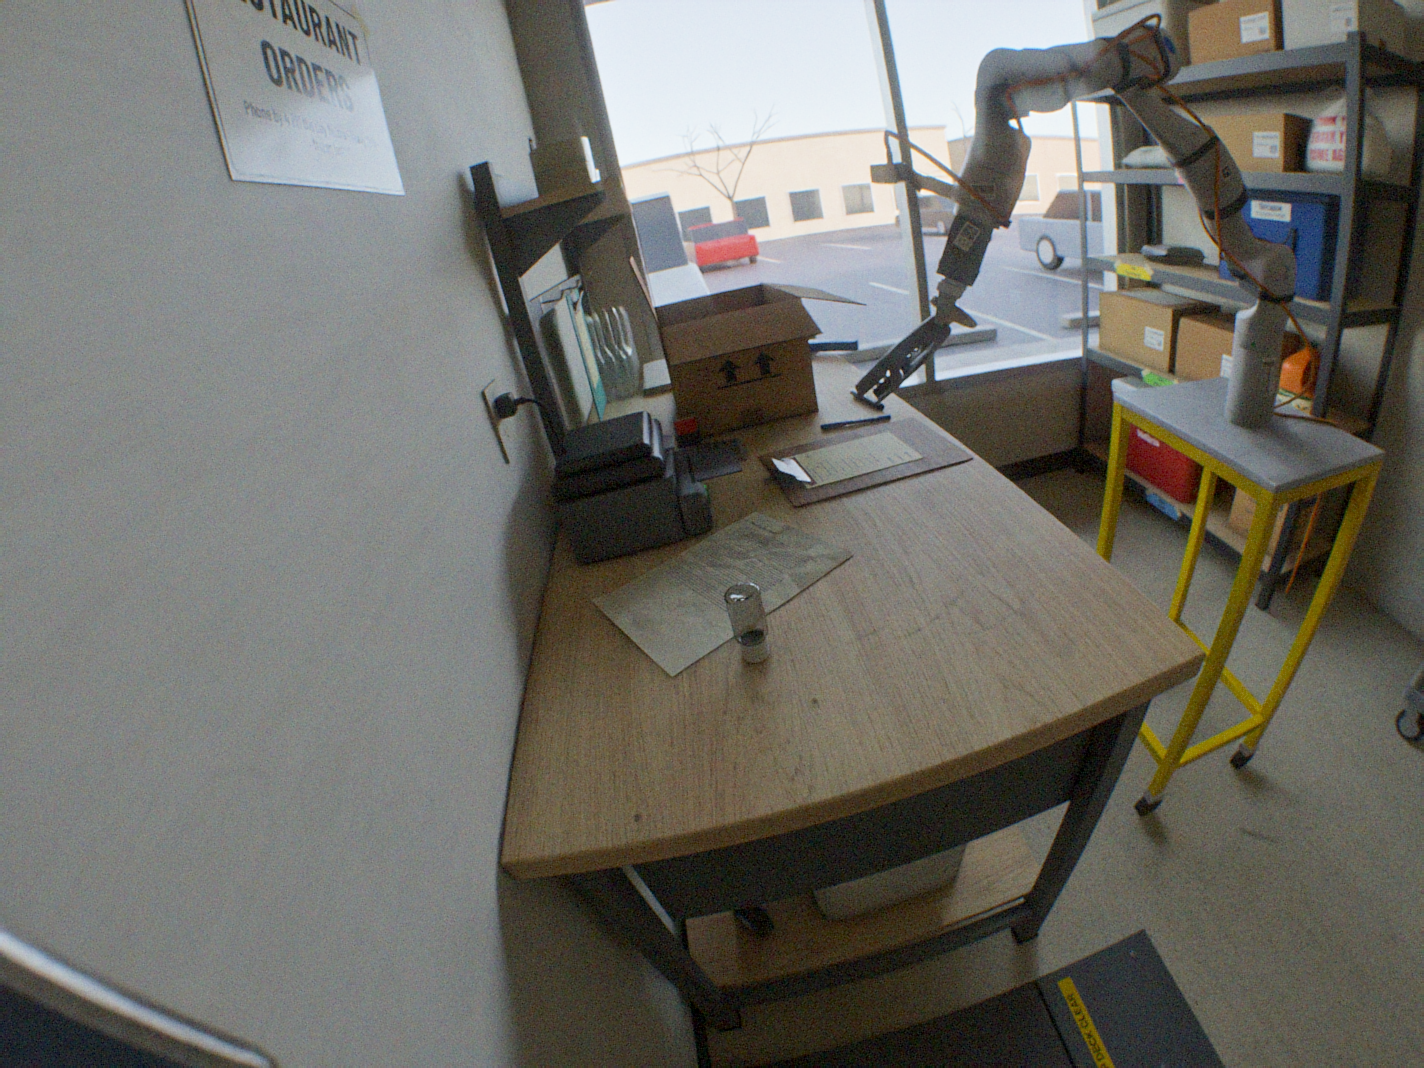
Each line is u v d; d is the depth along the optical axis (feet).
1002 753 1.579
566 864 1.518
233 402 0.878
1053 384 7.622
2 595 0.372
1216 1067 1.933
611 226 5.624
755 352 3.849
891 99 5.538
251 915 0.616
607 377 5.838
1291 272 2.088
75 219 0.482
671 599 2.504
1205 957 2.528
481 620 1.969
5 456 0.392
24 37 0.324
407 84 1.859
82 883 0.374
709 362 3.830
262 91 0.920
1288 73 3.135
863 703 1.817
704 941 3.083
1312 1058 1.712
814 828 2.001
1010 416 7.774
